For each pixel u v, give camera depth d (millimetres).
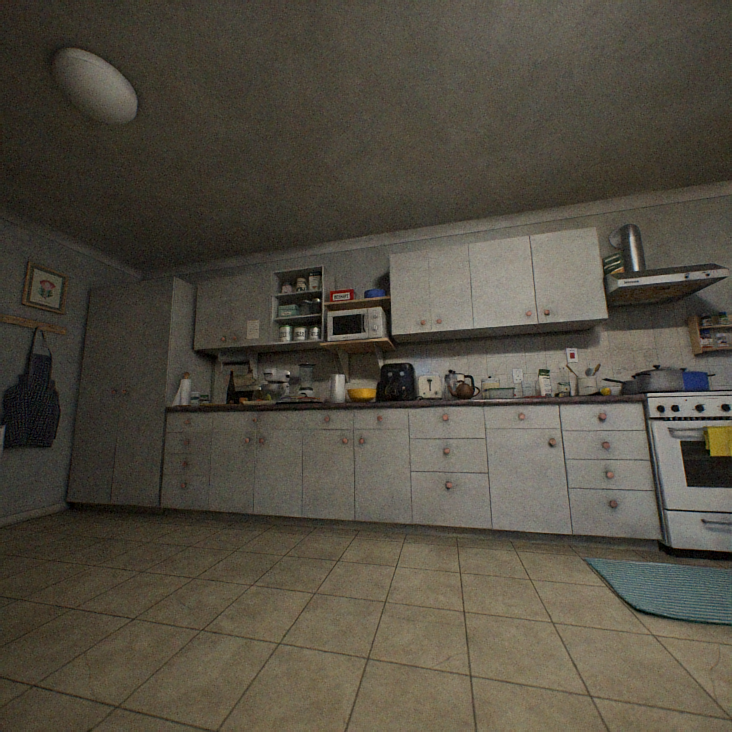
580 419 1961
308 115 1799
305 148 2022
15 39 1414
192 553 1911
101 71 1495
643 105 1776
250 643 1149
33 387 2670
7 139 1918
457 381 2335
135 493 2687
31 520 2590
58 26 1370
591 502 1888
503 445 2045
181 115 1785
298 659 1069
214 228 2867
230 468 2491
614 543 1875
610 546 1878
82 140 1934
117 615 1325
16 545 2081
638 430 1923
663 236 2497
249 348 3019
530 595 1414
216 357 3345
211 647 1132
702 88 1687
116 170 2174
